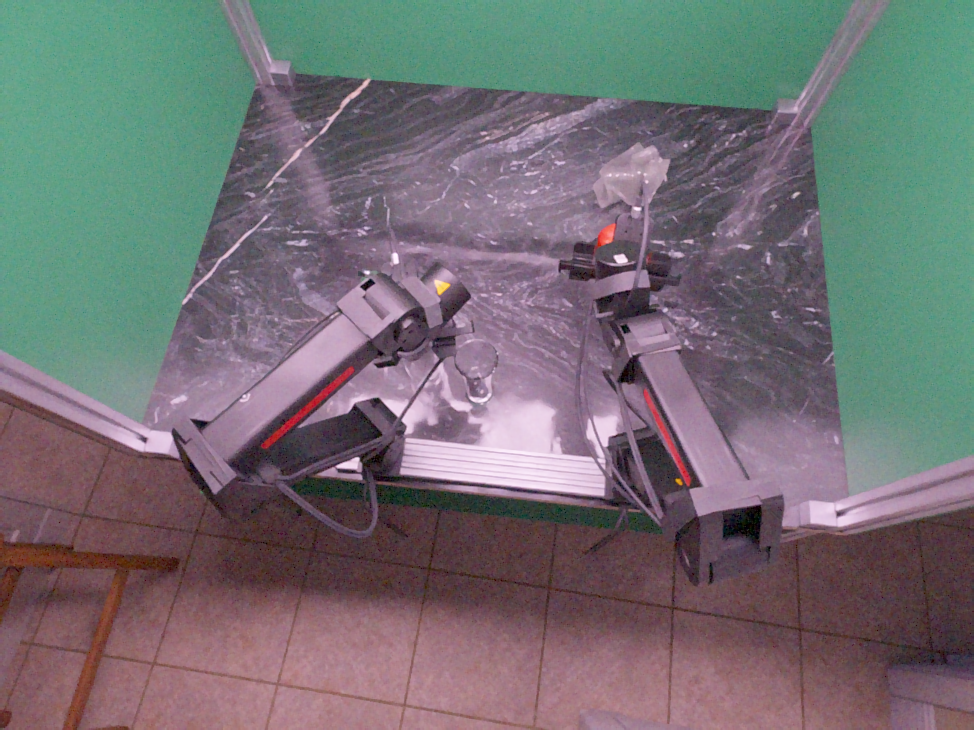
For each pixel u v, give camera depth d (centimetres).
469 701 159.0
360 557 172.5
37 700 160.0
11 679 161.8
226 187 124.9
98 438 93.9
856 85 112.2
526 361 110.3
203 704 159.2
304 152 128.2
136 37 95.9
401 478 102.5
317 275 117.2
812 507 96.8
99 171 90.7
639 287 74.7
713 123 130.3
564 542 173.6
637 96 131.9
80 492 179.8
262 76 134.1
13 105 75.4
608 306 78.4
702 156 127.1
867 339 99.9
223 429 62.5
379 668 162.0
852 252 107.4
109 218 93.7
